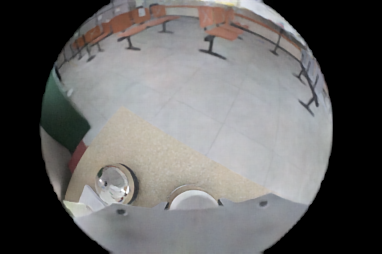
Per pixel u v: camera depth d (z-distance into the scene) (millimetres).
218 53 1765
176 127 1078
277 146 980
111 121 248
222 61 1632
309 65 946
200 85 1342
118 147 218
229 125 1091
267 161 914
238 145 996
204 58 1654
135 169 199
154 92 1288
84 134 1012
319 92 741
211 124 1095
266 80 1473
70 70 1983
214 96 1262
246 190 180
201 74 1445
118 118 252
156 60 1629
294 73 1791
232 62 1637
